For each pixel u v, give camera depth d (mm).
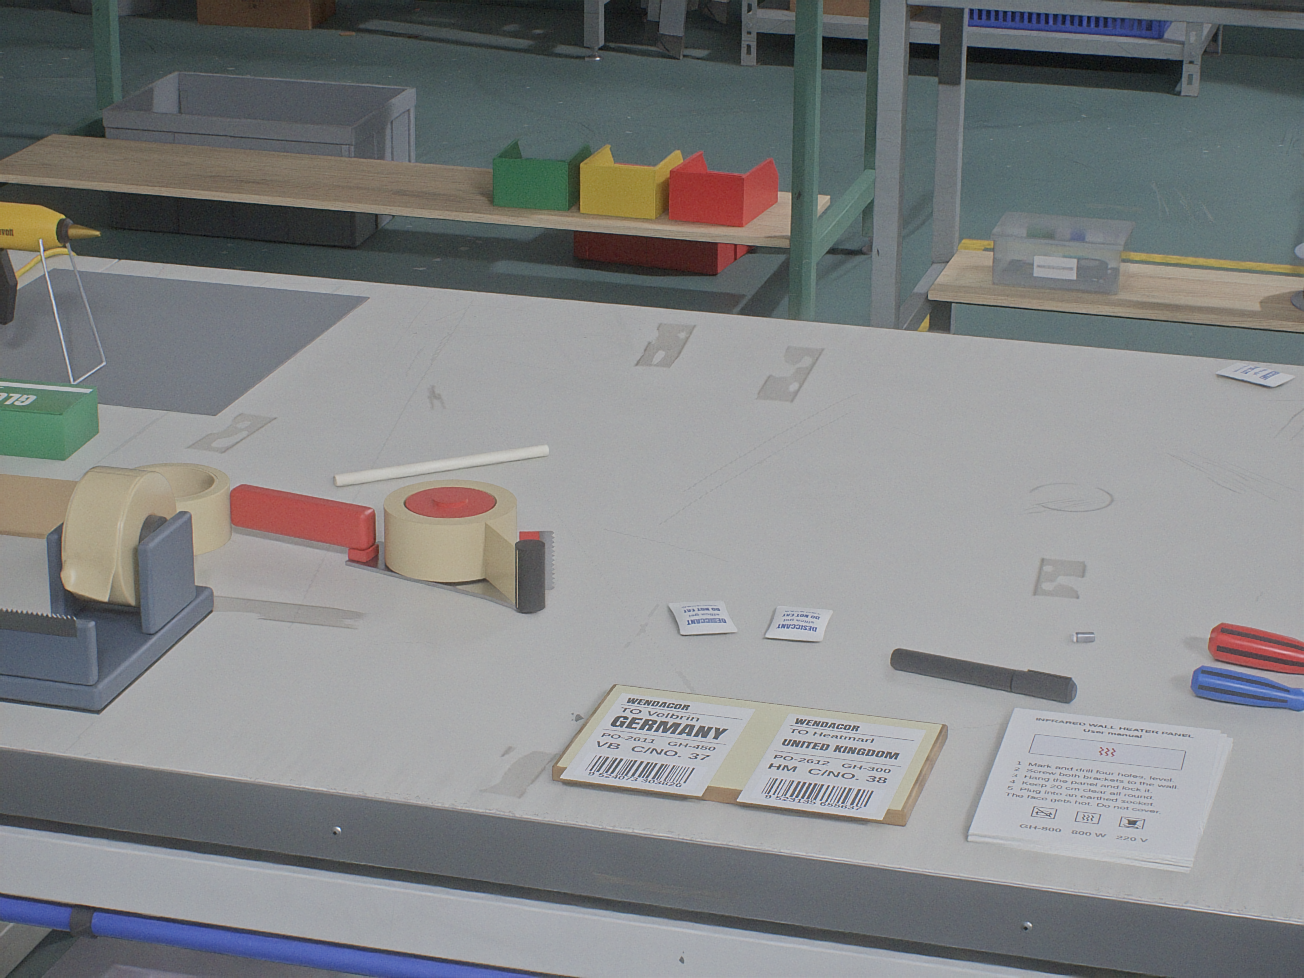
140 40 7910
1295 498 2743
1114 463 2825
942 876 2066
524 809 2151
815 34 5375
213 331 3169
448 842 2162
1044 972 2098
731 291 5869
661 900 2130
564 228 5623
